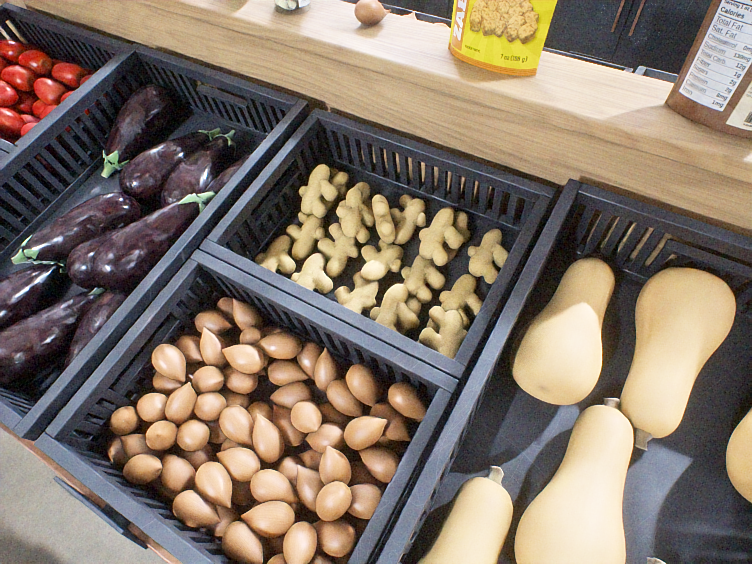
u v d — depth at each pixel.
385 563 0.440
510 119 0.669
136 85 0.926
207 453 0.616
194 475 0.593
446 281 0.730
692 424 0.598
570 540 0.469
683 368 0.564
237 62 0.867
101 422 0.664
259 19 0.768
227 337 0.698
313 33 0.737
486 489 0.535
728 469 0.535
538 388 0.587
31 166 0.826
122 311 0.624
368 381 0.599
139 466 0.569
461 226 0.742
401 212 0.782
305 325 0.642
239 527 0.538
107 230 0.778
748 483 0.509
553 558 0.466
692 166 0.588
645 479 0.575
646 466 0.581
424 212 0.795
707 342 0.567
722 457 0.577
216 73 0.836
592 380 0.561
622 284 0.697
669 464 0.579
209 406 0.609
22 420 0.566
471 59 0.673
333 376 0.637
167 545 0.494
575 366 0.550
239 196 0.723
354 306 0.696
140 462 0.572
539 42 0.628
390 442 0.596
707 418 0.599
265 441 0.588
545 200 0.648
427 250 0.710
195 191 0.785
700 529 0.545
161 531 0.501
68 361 0.667
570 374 0.549
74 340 0.672
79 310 0.715
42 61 0.988
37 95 0.954
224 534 0.539
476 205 0.771
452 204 0.779
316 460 0.592
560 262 0.724
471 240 0.760
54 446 0.557
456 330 0.637
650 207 0.590
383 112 0.773
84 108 0.856
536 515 0.503
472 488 0.540
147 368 0.698
